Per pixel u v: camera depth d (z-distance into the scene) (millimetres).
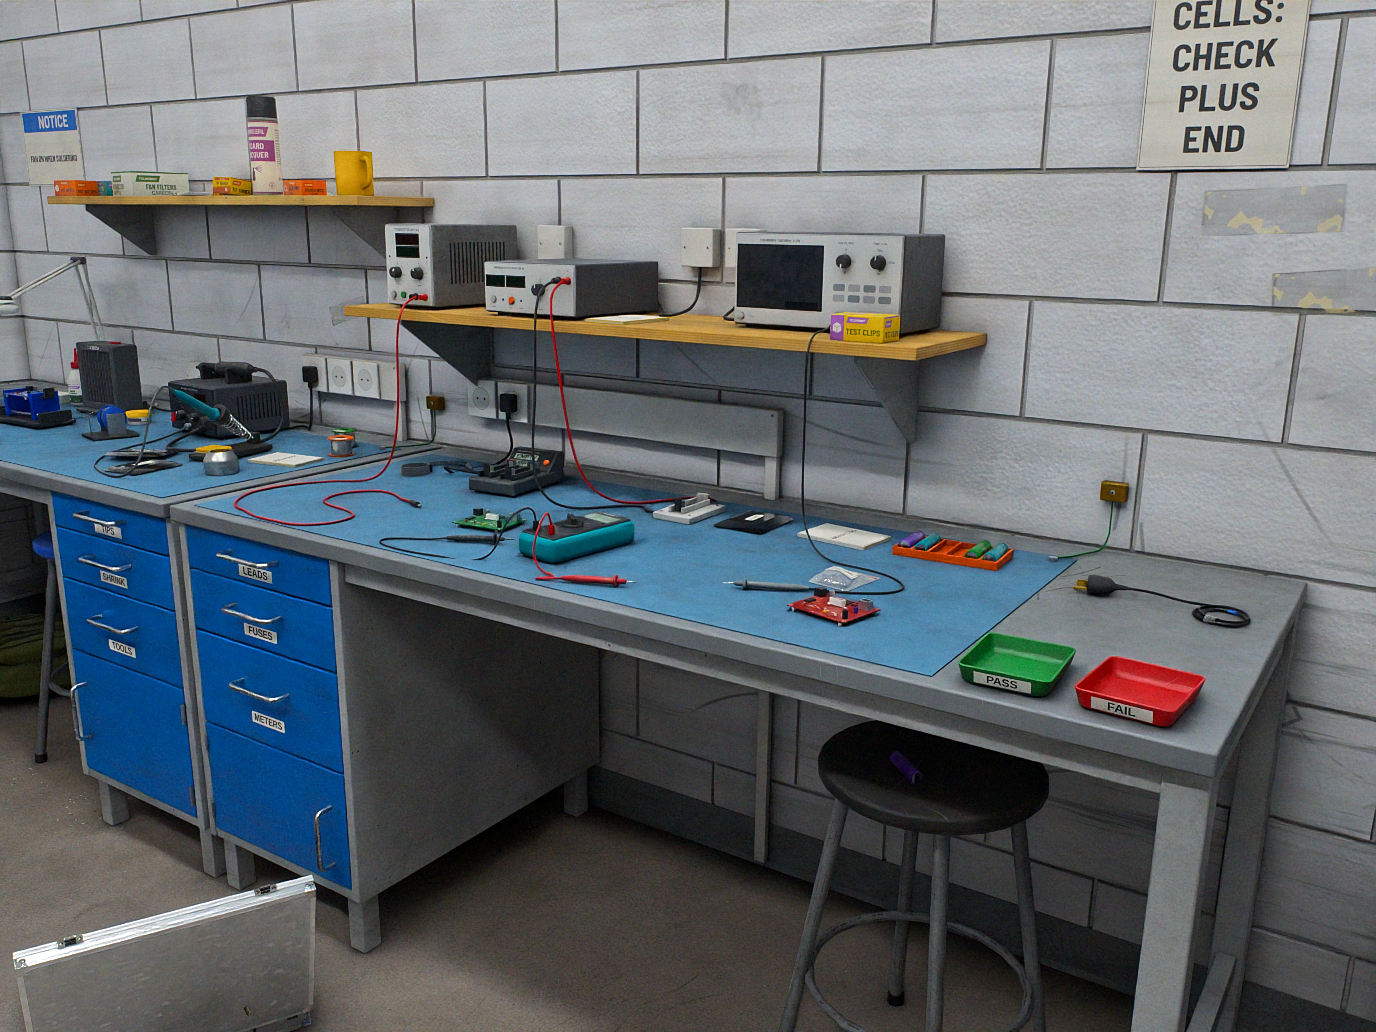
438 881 2393
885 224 2027
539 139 2405
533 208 2451
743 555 1860
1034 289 1908
